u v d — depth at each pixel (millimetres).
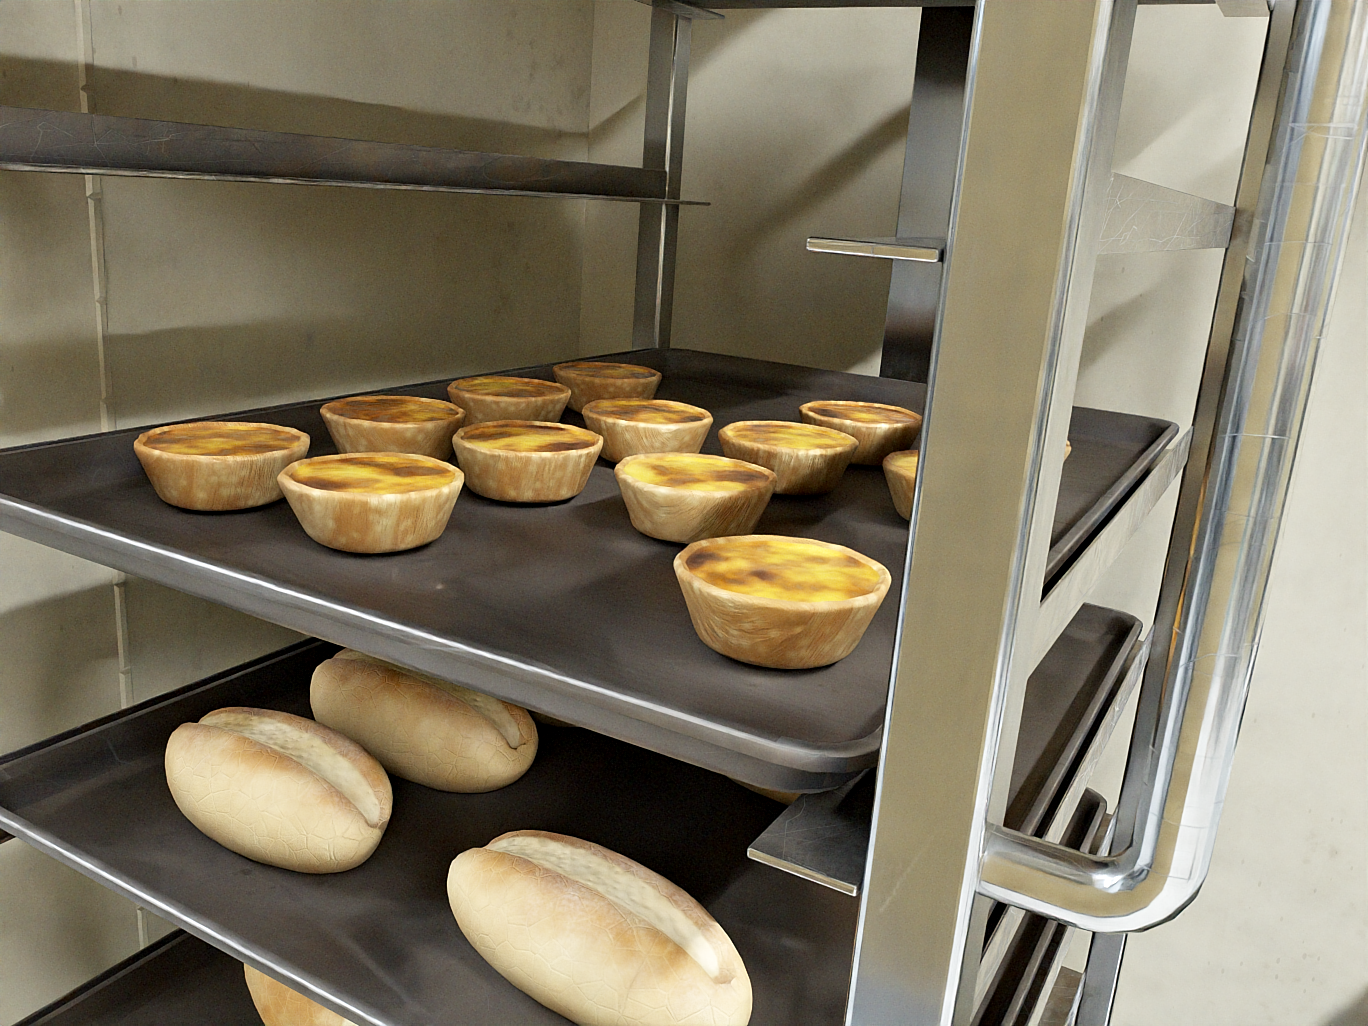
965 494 226
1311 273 194
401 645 341
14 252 636
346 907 461
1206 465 212
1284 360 198
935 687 237
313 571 428
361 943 440
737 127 1007
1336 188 190
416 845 507
